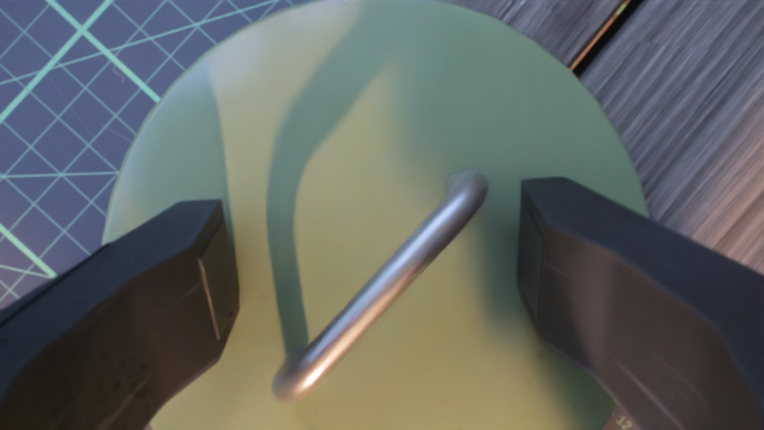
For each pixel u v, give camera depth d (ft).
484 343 0.403
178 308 0.315
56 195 0.456
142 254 0.309
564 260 0.307
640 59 0.467
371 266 0.400
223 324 0.359
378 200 0.399
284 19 0.404
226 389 0.406
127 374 0.288
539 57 0.406
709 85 0.469
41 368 0.237
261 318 0.401
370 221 0.400
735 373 0.203
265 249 0.399
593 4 0.466
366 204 0.399
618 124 0.469
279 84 0.401
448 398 0.404
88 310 0.262
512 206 0.401
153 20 0.453
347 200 0.399
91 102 0.455
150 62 0.454
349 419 0.404
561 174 0.405
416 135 0.398
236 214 0.400
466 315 0.402
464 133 0.400
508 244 0.401
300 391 0.315
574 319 0.314
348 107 0.399
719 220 0.472
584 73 0.480
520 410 0.409
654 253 0.273
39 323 0.255
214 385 0.406
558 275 0.315
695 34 0.467
